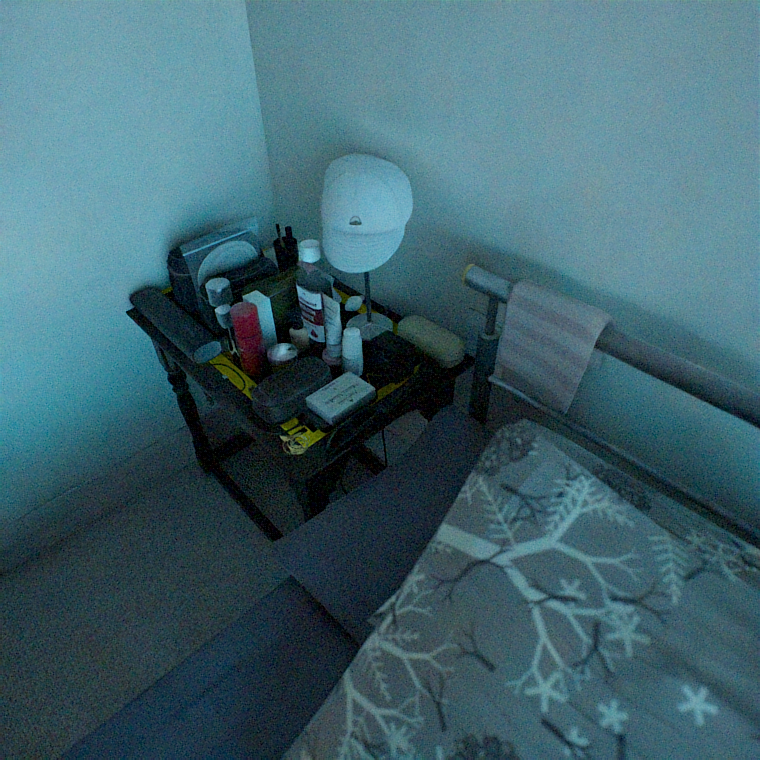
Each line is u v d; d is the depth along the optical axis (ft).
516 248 3.092
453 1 2.632
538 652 1.686
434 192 3.359
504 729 1.615
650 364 2.326
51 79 3.250
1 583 4.580
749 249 2.179
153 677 3.982
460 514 2.118
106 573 4.652
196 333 3.690
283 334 3.918
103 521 5.072
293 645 2.502
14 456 4.271
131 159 3.825
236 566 4.693
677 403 2.780
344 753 1.866
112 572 4.660
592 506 1.923
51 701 3.847
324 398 3.194
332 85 3.576
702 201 2.229
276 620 2.594
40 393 4.181
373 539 2.589
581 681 1.598
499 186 2.973
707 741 1.421
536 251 2.997
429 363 3.437
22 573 4.655
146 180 3.974
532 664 1.673
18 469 4.349
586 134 2.466
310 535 2.728
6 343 3.821
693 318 2.502
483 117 2.834
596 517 1.891
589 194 2.599
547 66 2.445
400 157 3.432
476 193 3.117
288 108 4.056
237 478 5.450
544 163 2.700
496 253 3.222
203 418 5.493
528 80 2.547
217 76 3.962
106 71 3.440
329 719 2.002
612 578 1.732
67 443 4.560
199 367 3.651
